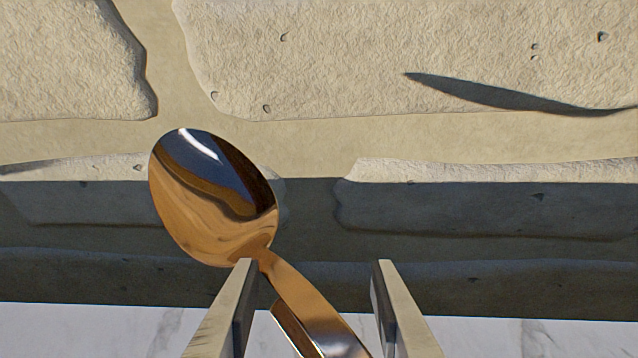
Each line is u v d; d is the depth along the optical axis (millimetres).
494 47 221
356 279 355
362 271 350
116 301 408
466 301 364
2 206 341
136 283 388
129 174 302
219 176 179
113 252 369
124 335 191
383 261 133
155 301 403
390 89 241
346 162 285
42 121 285
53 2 227
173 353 184
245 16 222
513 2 207
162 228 344
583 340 175
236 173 178
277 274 129
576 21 210
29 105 270
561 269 330
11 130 292
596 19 208
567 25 211
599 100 236
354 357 109
